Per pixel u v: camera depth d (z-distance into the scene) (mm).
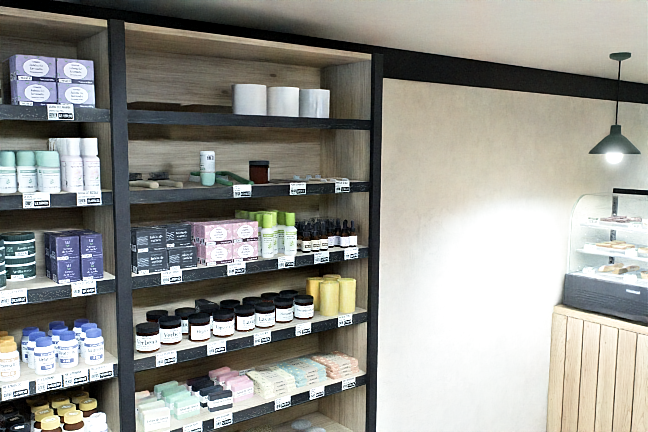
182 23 2083
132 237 1766
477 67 3024
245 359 2354
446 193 2991
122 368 1717
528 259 3461
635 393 3286
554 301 3664
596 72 3489
